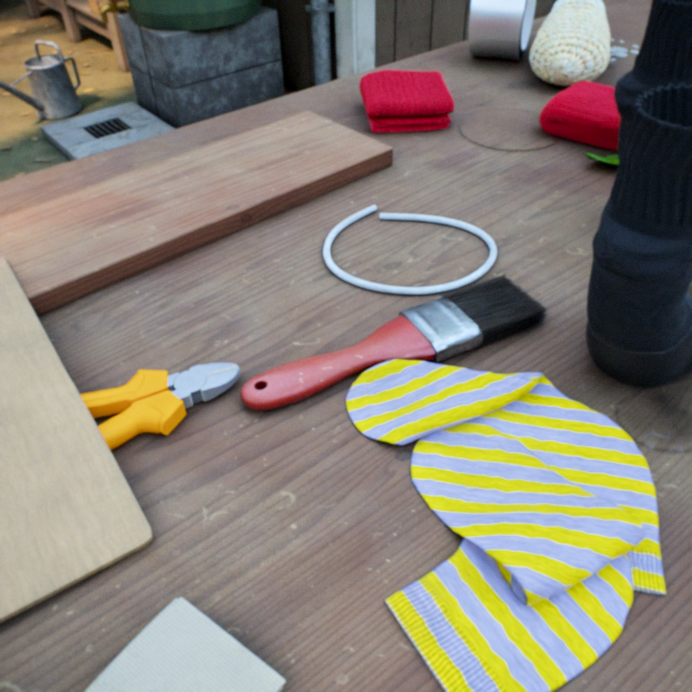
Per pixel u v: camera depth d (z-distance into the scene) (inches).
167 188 24.51
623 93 19.74
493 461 15.20
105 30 131.56
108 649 12.31
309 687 11.70
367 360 17.46
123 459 15.75
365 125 30.23
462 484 14.81
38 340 18.05
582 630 12.24
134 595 13.11
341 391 17.28
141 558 13.73
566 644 12.05
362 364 17.43
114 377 17.92
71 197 24.19
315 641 12.32
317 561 13.57
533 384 16.35
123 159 28.23
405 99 29.14
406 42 105.94
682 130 11.73
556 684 11.56
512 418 16.26
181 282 21.22
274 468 15.42
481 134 29.13
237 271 21.60
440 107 28.86
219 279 21.28
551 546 12.83
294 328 19.29
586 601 12.64
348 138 27.41
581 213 23.77
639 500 14.35
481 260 21.68
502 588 12.91
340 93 33.33
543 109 28.30
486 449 15.47
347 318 19.58
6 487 14.33
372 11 98.05
